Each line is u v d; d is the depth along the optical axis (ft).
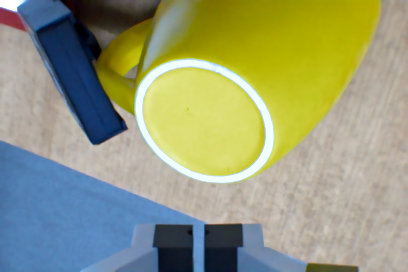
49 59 1.540
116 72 1.602
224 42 1.273
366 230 1.786
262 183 1.809
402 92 1.609
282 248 1.877
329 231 1.816
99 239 6.452
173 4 1.361
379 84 1.615
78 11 1.741
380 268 1.823
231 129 1.316
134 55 1.653
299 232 1.842
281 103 1.282
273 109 1.274
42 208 6.476
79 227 6.455
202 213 1.898
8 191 6.498
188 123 1.335
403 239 1.769
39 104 1.889
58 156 1.945
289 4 1.331
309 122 1.354
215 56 1.263
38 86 1.865
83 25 1.683
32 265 6.814
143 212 6.189
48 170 6.271
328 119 1.686
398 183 1.708
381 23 1.555
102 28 1.743
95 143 1.605
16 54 1.841
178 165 1.372
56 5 1.583
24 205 6.519
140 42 1.652
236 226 0.867
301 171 1.764
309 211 1.807
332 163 1.732
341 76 1.398
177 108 1.328
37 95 1.878
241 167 1.340
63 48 1.539
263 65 1.273
